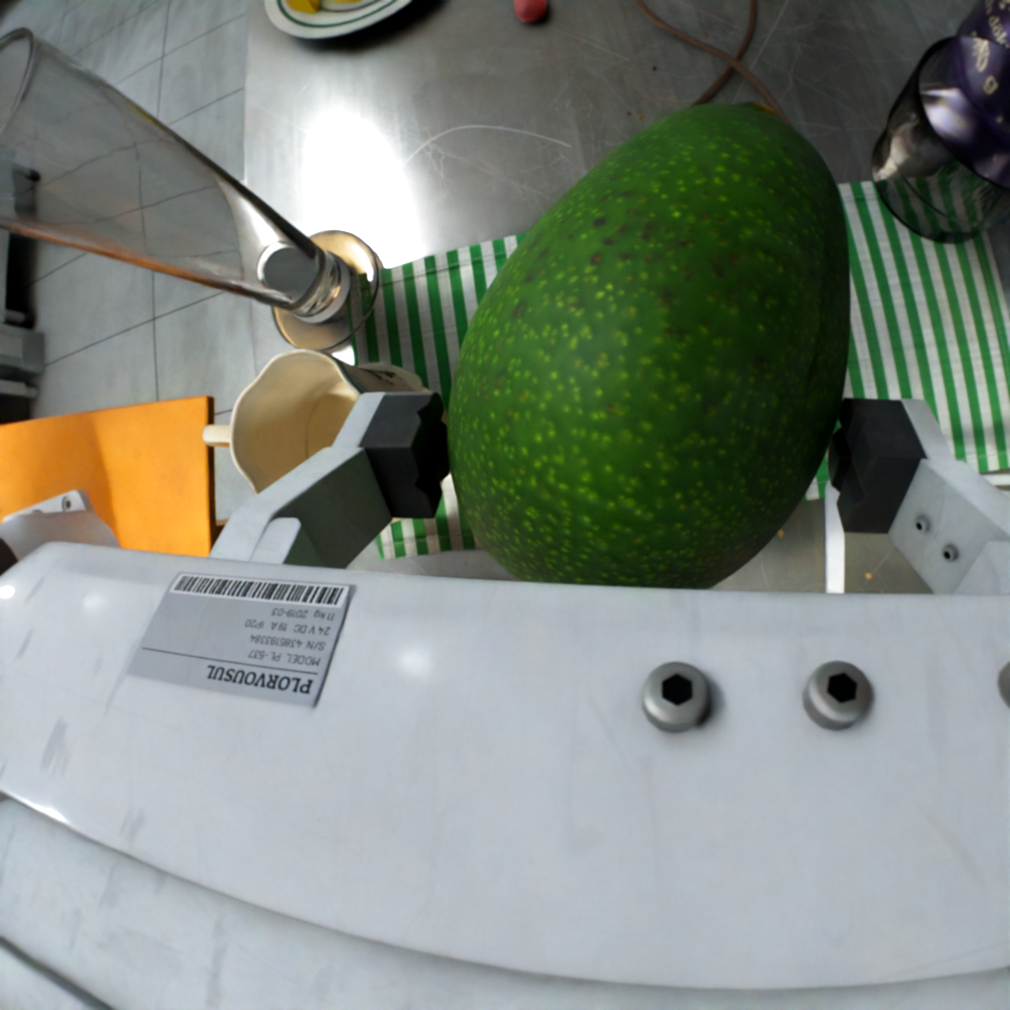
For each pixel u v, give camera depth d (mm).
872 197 270
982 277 258
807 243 78
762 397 76
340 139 339
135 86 1451
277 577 70
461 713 54
